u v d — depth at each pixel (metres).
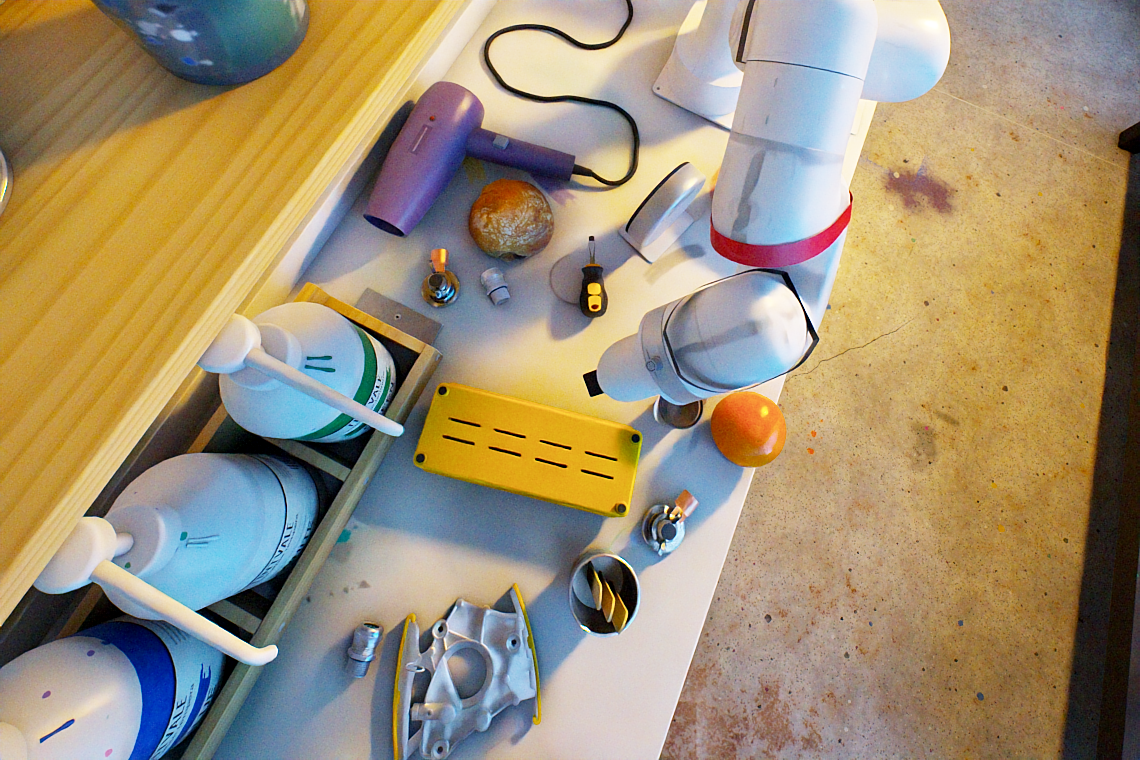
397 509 0.636
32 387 0.258
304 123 0.316
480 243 0.721
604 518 0.650
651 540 0.636
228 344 0.405
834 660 1.381
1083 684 1.405
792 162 0.396
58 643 0.433
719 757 1.295
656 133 0.839
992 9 2.197
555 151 0.777
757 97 0.407
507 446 0.627
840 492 1.520
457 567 0.621
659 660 0.605
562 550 0.635
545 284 0.743
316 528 0.597
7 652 0.531
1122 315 1.774
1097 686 1.406
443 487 0.648
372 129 0.738
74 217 0.287
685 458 0.680
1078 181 1.941
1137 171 1.976
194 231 0.289
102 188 0.293
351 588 0.606
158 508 0.420
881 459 1.560
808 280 0.473
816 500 1.508
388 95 0.341
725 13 0.705
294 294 0.712
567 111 0.840
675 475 0.672
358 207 0.760
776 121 0.398
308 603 0.598
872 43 0.401
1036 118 2.024
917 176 1.897
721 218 0.421
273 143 0.310
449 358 0.699
